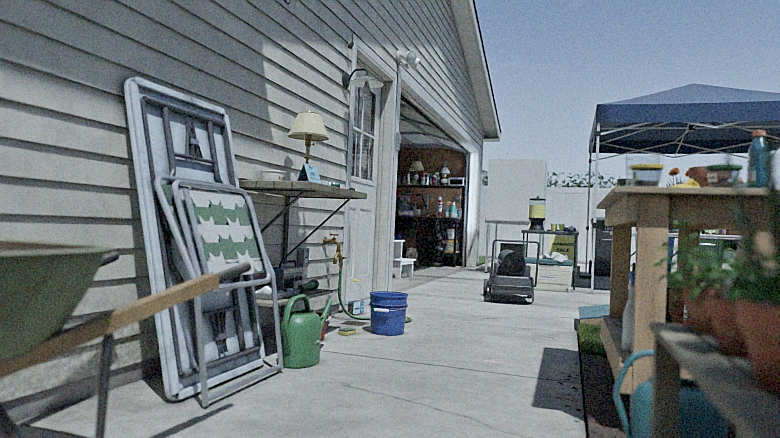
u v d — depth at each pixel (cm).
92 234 192.4
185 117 228.7
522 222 852.2
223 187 226.3
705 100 623.4
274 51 304.2
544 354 297.3
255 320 244.3
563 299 556.8
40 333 111.4
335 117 386.5
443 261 951.0
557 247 886.4
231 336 229.0
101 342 198.7
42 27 171.2
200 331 188.9
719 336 97.8
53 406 180.8
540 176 844.3
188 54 236.5
